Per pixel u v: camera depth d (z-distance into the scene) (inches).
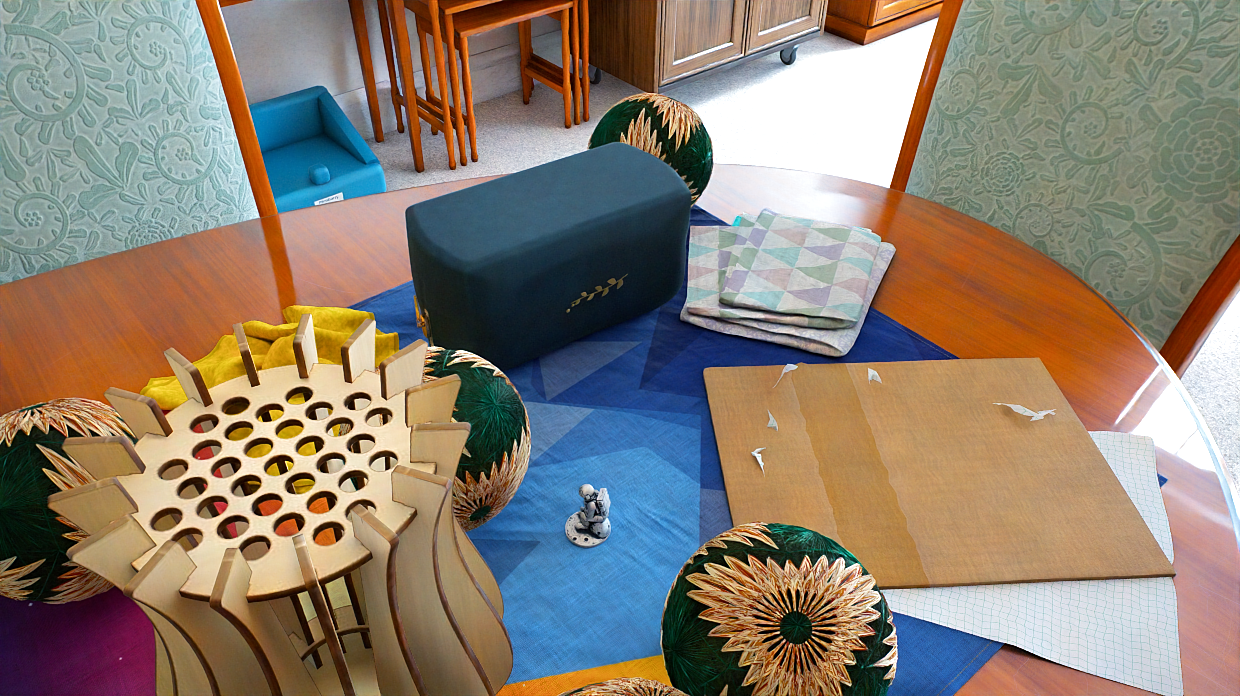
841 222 36.35
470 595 17.93
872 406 27.93
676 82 105.61
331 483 15.11
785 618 17.18
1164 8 34.85
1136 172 36.47
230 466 17.32
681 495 25.41
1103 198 37.57
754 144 104.48
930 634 22.11
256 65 93.25
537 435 27.15
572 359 29.81
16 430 20.46
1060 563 23.53
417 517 14.88
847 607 17.44
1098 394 28.74
